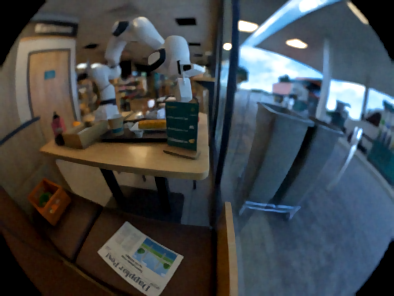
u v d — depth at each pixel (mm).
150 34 380
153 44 435
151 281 238
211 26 2511
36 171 338
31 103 631
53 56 713
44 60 563
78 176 1159
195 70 352
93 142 451
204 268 303
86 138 409
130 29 373
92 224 387
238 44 582
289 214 826
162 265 298
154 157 379
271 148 622
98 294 99
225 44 4244
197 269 299
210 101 1816
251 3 1171
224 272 219
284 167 649
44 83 779
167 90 4324
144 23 343
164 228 437
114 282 196
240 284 454
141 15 1617
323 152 511
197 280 263
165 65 388
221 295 176
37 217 229
